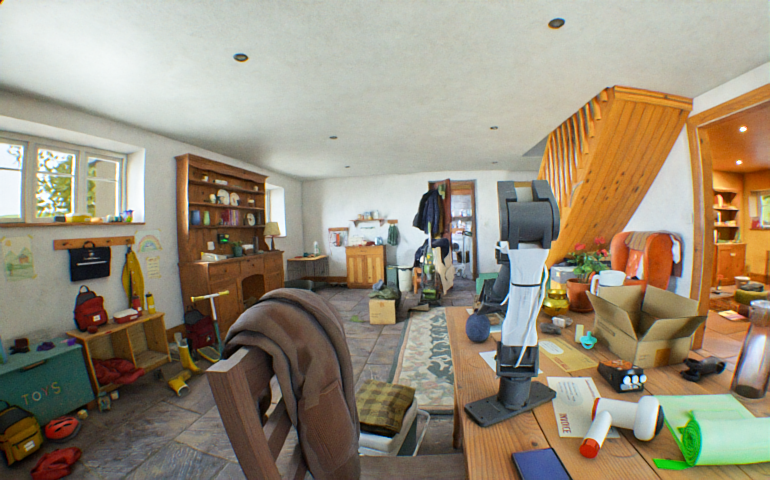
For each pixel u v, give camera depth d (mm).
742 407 277
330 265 5865
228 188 3341
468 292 4744
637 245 2268
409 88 2018
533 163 4493
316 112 2390
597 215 2671
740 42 734
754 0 455
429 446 1264
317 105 2243
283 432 398
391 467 663
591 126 2048
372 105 2323
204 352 2176
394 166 4859
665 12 800
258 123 2483
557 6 991
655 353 514
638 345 526
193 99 1777
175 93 1625
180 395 1553
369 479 619
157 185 2341
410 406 1111
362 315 3682
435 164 4754
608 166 2173
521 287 434
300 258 5262
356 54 1528
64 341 1173
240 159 3665
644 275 1959
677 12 767
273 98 2012
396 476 628
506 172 5193
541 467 314
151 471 896
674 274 1903
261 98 1980
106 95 1362
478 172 5278
